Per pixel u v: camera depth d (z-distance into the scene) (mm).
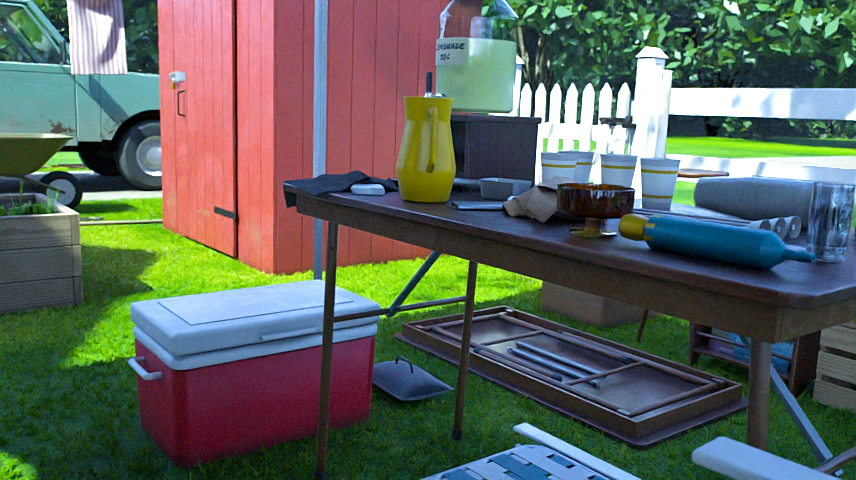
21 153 5484
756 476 572
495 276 4173
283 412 2028
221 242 4490
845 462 1120
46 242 3193
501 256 1183
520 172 1749
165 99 5178
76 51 5429
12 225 3104
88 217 5573
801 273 898
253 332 1928
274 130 3892
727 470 588
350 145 4181
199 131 4643
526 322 3095
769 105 3399
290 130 3944
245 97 4130
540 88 4356
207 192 4611
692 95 3705
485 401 2387
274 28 3806
